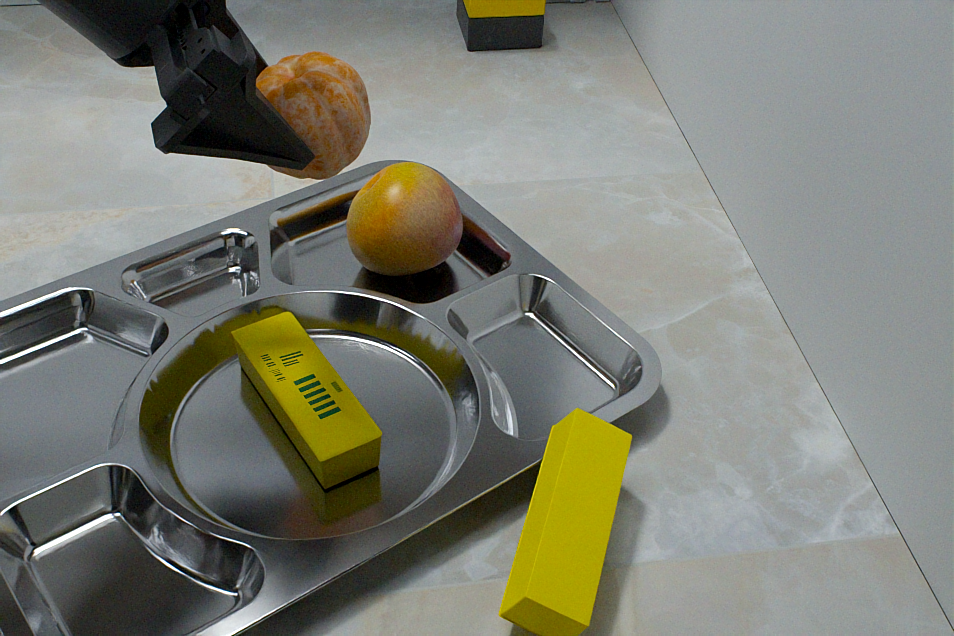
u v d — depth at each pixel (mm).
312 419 629
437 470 642
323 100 564
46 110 908
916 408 595
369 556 568
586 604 547
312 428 624
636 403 655
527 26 997
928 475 588
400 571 591
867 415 648
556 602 541
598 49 1017
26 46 983
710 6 835
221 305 705
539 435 665
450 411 676
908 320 595
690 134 899
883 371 626
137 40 515
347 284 761
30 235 788
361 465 631
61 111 908
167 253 743
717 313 753
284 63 586
